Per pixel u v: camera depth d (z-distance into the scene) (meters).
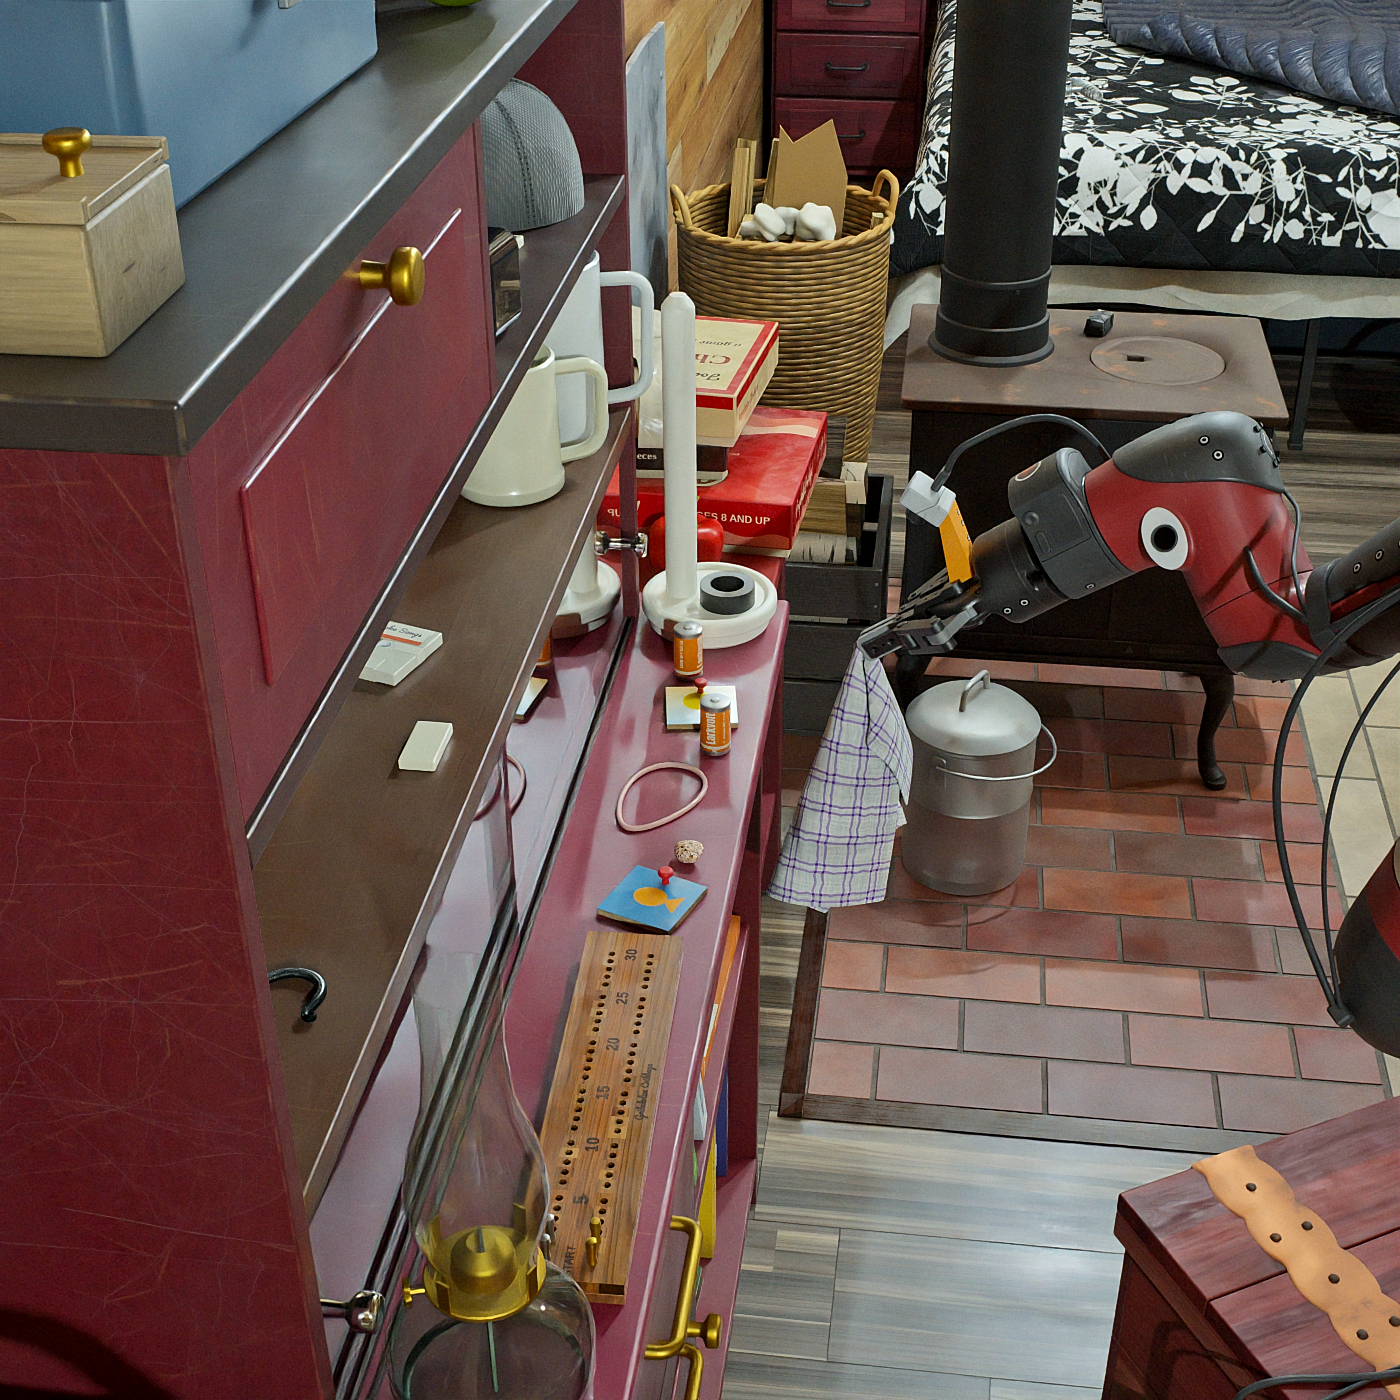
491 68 1.109
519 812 1.596
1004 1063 2.434
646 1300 1.163
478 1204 1.229
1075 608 2.827
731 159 4.903
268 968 1.083
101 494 0.727
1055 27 2.555
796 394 3.432
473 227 1.149
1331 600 1.308
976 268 2.722
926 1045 2.463
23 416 0.702
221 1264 0.944
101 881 0.826
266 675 0.842
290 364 0.847
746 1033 2.116
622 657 1.804
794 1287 2.146
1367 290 3.760
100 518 0.732
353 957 1.091
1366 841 2.829
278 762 0.866
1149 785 2.956
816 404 3.453
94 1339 0.988
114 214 0.725
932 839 2.694
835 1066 2.432
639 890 1.495
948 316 2.794
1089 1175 2.286
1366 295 3.765
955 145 2.673
